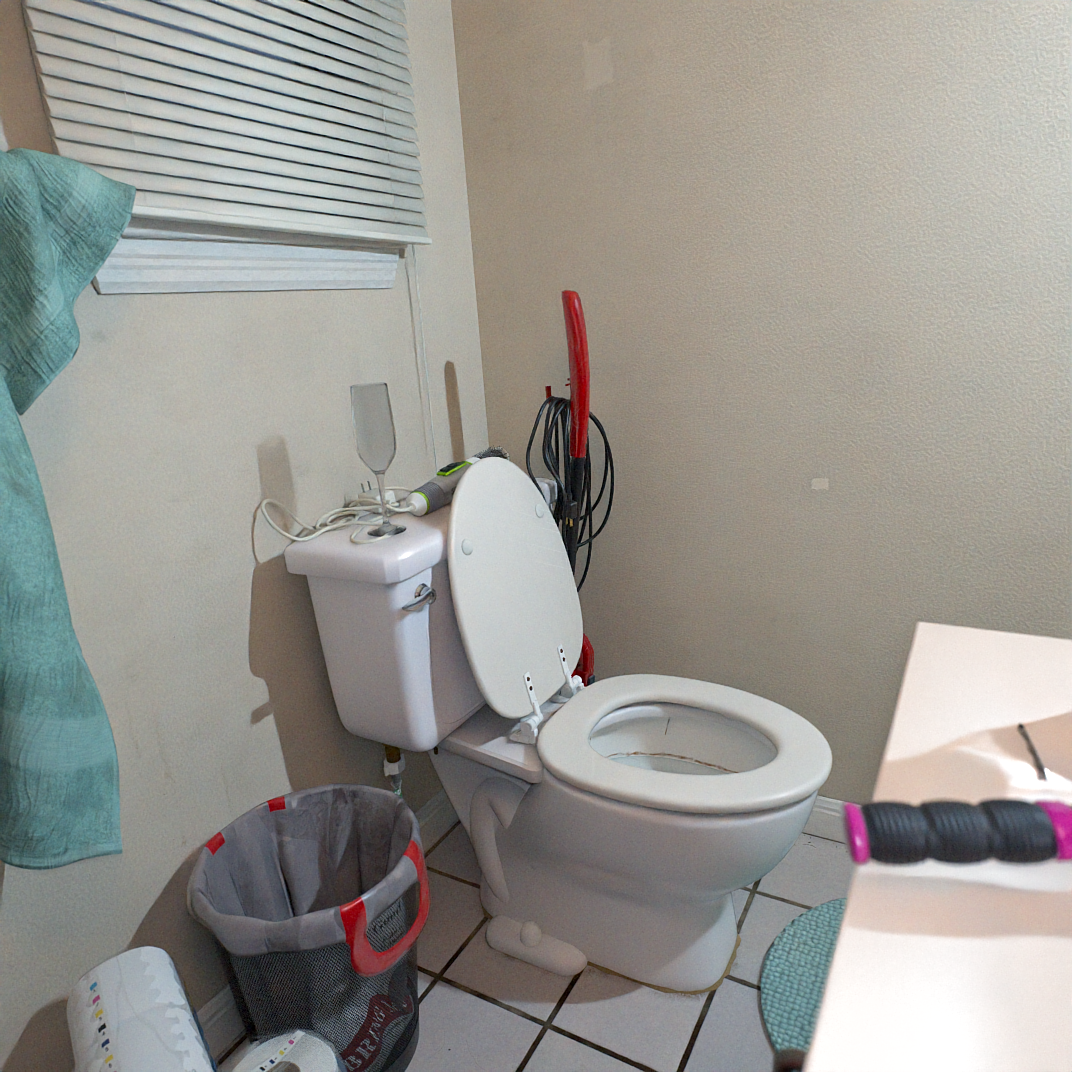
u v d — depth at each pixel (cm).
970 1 110.6
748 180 131.2
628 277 145.9
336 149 118.4
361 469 137.3
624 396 152.8
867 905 32.5
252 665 119.8
